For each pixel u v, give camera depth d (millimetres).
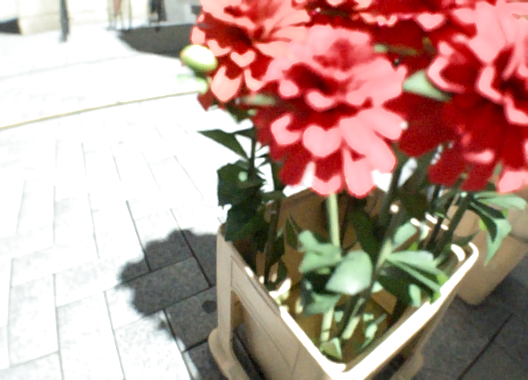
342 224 453
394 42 157
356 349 250
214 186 974
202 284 652
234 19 159
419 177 189
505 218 250
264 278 372
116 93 1803
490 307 605
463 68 131
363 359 228
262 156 271
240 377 422
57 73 2299
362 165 139
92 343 521
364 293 220
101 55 2910
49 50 3376
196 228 803
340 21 183
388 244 203
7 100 1736
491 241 255
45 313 562
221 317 424
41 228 773
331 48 127
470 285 590
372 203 425
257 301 286
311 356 224
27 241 728
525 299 616
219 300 405
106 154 1136
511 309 596
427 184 207
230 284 338
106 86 1937
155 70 2313
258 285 275
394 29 164
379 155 146
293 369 258
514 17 186
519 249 477
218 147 1210
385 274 215
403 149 157
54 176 996
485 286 559
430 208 267
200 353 523
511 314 590
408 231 215
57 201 879
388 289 217
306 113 132
